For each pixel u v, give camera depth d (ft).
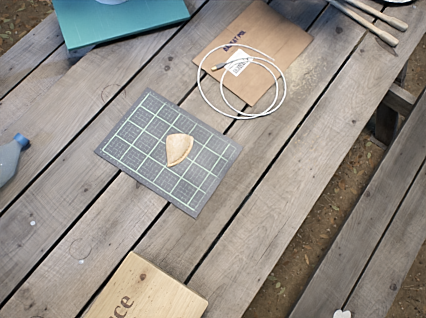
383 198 3.921
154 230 2.647
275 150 2.926
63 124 2.840
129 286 2.243
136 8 3.121
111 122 2.880
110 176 2.743
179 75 3.064
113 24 3.051
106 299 2.209
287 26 3.299
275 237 2.707
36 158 2.737
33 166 2.716
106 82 2.985
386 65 3.280
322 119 3.051
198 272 2.582
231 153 2.873
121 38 3.128
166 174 2.774
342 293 3.573
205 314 2.500
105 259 2.555
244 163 2.869
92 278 2.509
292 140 2.967
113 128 2.853
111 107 2.920
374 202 3.897
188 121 2.927
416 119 4.264
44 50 4.124
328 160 2.939
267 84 3.091
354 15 3.357
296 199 2.813
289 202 2.801
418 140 4.179
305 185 2.856
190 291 2.265
